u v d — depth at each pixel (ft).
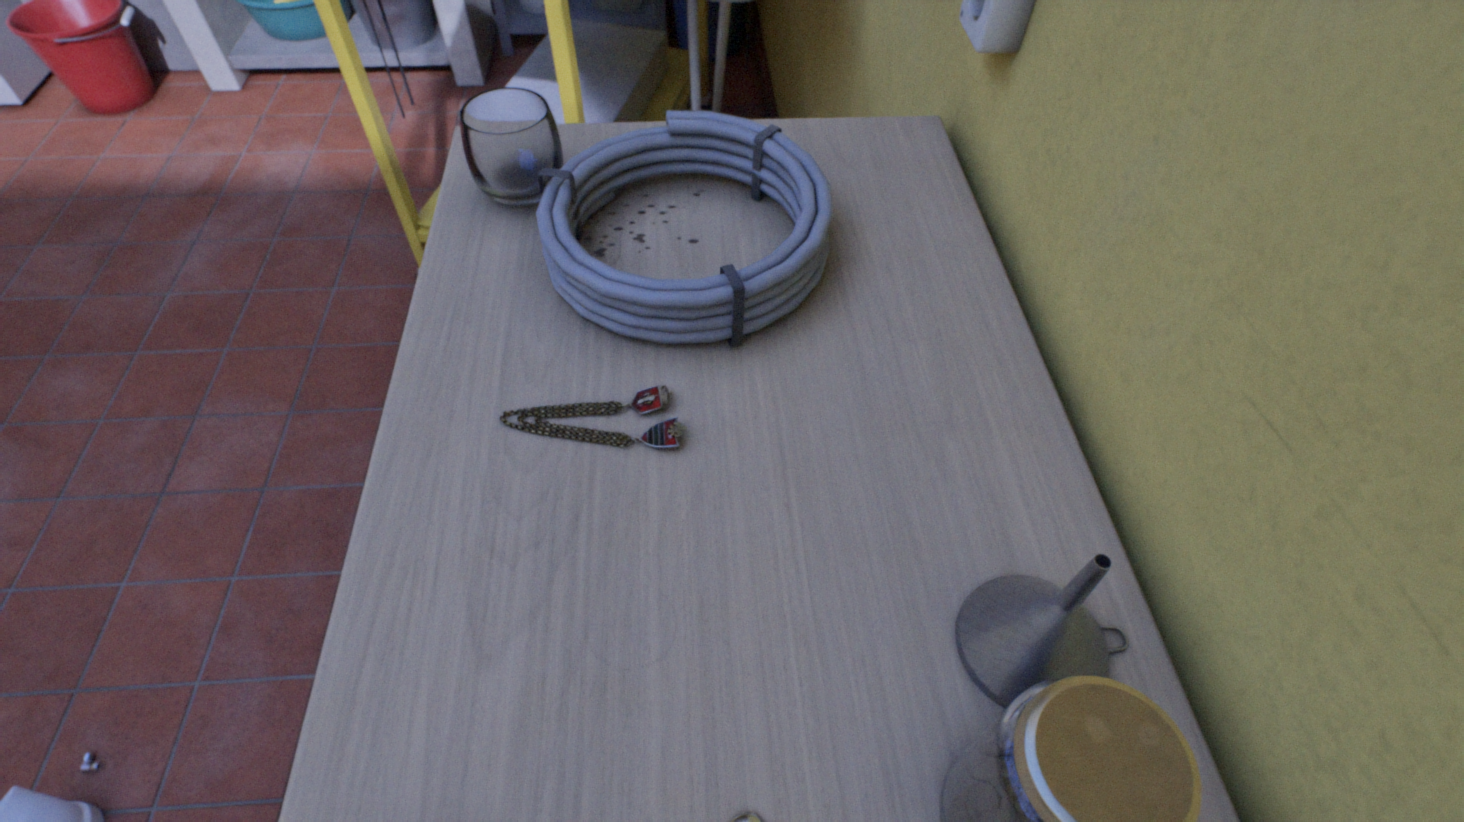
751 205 2.490
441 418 1.945
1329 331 1.236
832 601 1.664
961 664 1.585
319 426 5.440
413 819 1.393
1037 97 2.183
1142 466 1.760
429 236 2.371
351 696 1.524
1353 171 1.179
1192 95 1.535
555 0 4.073
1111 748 1.073
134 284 6.272
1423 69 1.062
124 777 4.038
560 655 1.581
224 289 6.258
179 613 4.586
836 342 2.129
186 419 5.455
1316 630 1.289
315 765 1.445
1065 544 1.759
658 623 1.627
